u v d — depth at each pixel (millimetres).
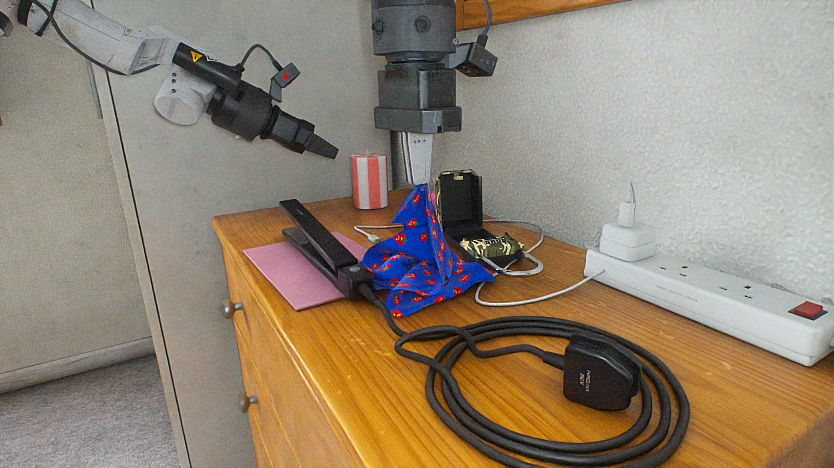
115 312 1881
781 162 464
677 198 562
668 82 548
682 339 428
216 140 944
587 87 646
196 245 975
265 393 701
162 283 960
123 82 842
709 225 535
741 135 490
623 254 521
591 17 622
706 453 298
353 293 503
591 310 486
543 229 768
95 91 1207
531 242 695
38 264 1712
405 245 563
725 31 487
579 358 331
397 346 400
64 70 1612
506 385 369
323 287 546
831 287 446
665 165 568
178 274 971
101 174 1742
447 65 518
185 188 937
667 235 582
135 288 1897
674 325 452
